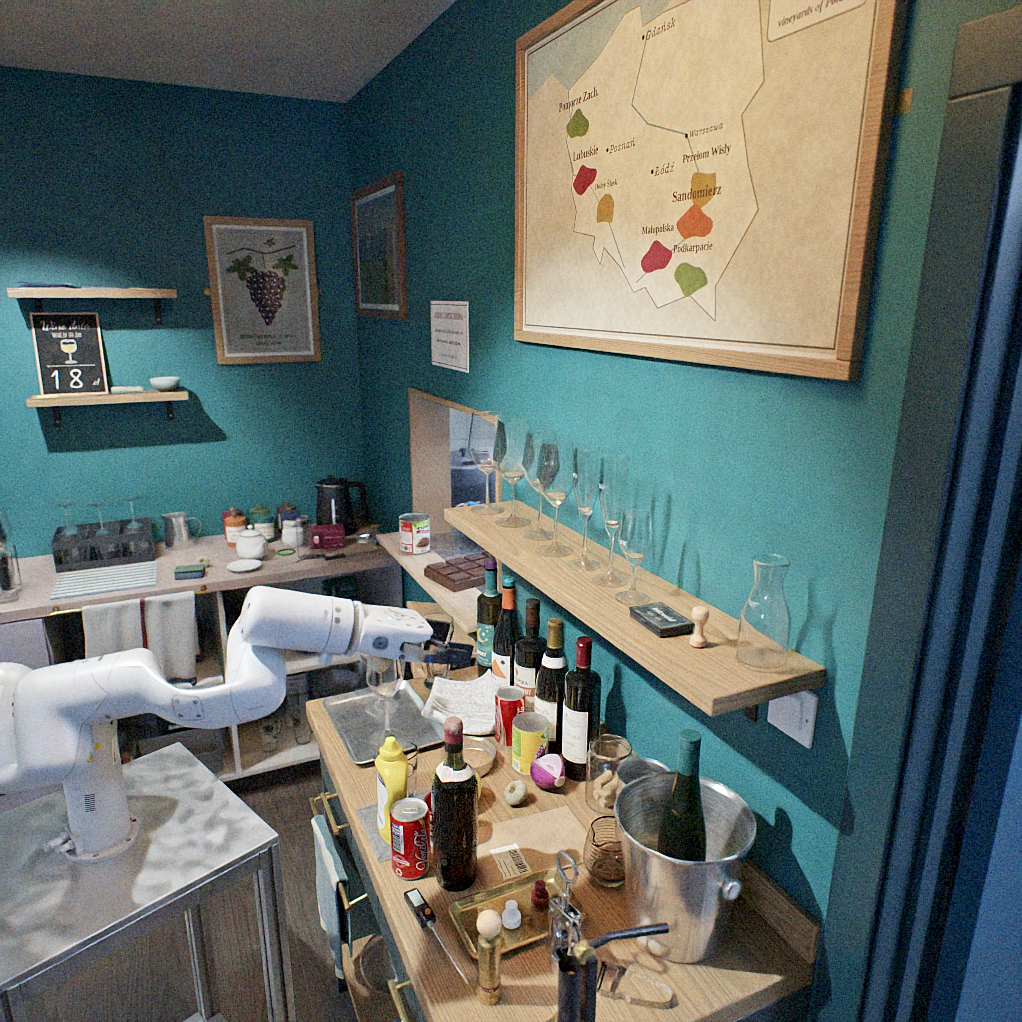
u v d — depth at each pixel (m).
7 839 1.394
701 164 1.141
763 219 1.042
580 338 1.495
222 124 2.753
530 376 1.756
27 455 2.757
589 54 1.376
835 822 1.060
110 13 1.989
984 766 0.988
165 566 2.749
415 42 2.176
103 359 2.748
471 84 1.866
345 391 3.187
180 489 3.008
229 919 2.330
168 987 2.101
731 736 1.244
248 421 3.052
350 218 3.021
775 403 1.072
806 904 1.131
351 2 1.907
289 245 2.943
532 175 1.620
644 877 1.090
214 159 2.770
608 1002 1.058
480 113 1.839
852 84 0.892
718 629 1.159
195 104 2.702
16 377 2.682
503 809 1.455
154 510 2.987
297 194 2.917
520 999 1.062
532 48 1.560
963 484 0.841
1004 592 0.929
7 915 1.223
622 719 1.555
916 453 0.867
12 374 2.675
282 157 2.863
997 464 0.844
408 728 1.723
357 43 2.218
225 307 2.902
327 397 3.162
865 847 1.000
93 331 2.729
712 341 1.164
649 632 1.148
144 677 0.951
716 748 1.284
